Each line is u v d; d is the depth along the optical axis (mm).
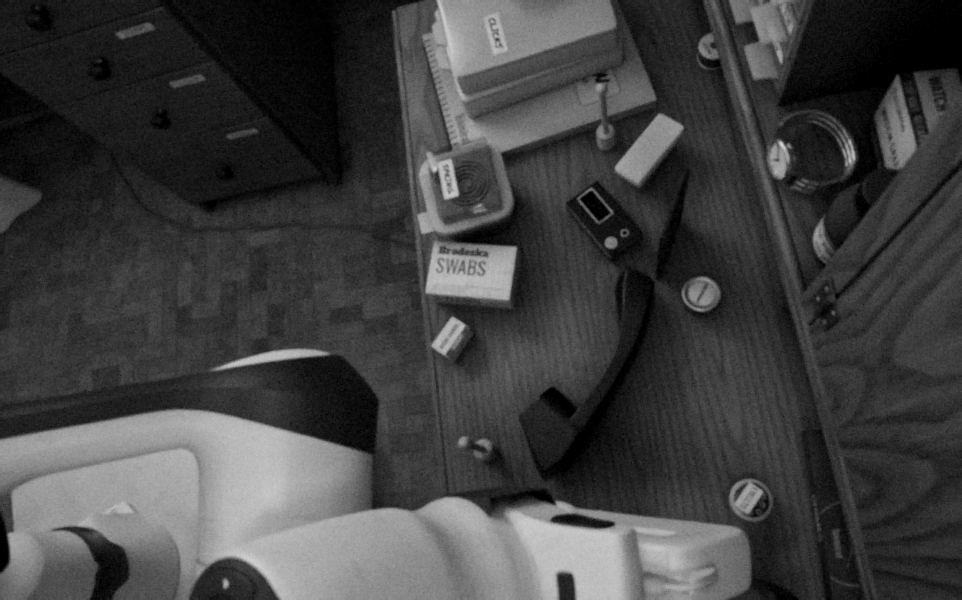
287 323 1542
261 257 1604
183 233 1665
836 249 462
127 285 1654
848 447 445
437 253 725
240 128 1324
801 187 508
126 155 1354
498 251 712
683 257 716
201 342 1569
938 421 308
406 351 1469
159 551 884
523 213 765
